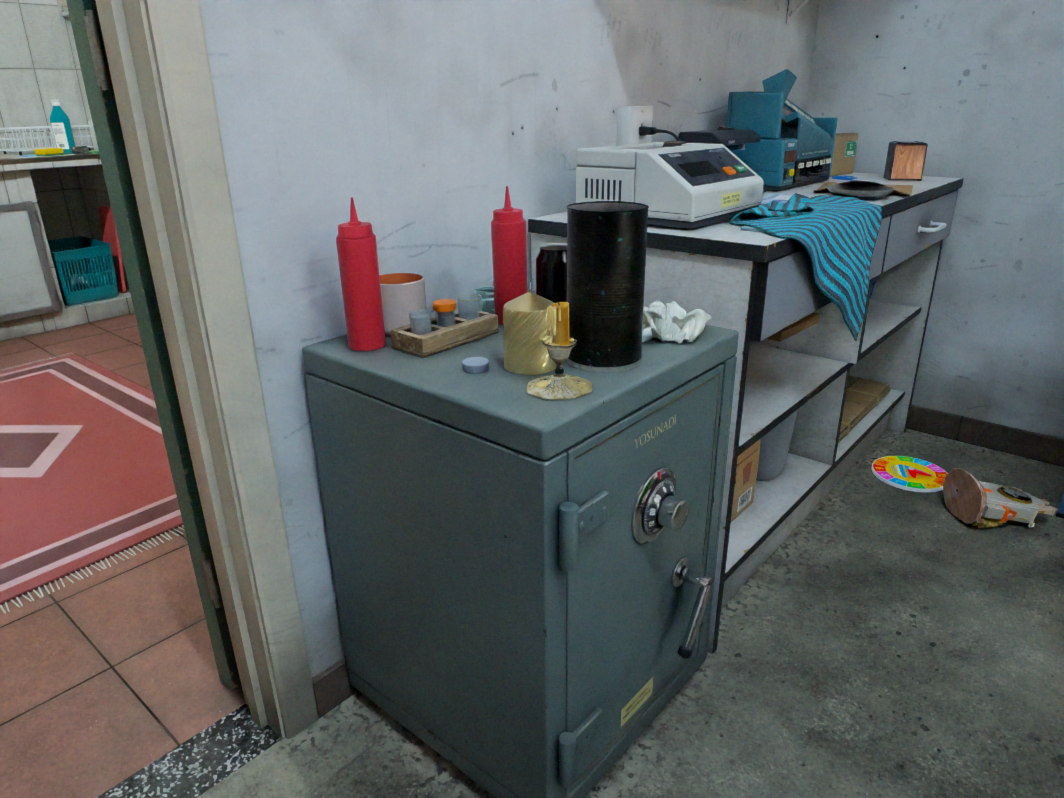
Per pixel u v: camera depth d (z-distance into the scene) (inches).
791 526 68.67
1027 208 76.09
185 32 32.22
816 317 63.97
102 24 33.85
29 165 126.32
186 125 33.23
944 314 84.46
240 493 40.17
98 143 37.63
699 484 43.34
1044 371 79.51
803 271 47.66
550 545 32.20
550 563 32.56
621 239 33.61
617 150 48.17
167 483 79.39
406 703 45.23
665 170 46.23
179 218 34.50
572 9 51.82
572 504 31.85
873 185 63.49
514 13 47.67
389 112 42.10
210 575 46.25
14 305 130.36
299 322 40.87
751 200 51.95
